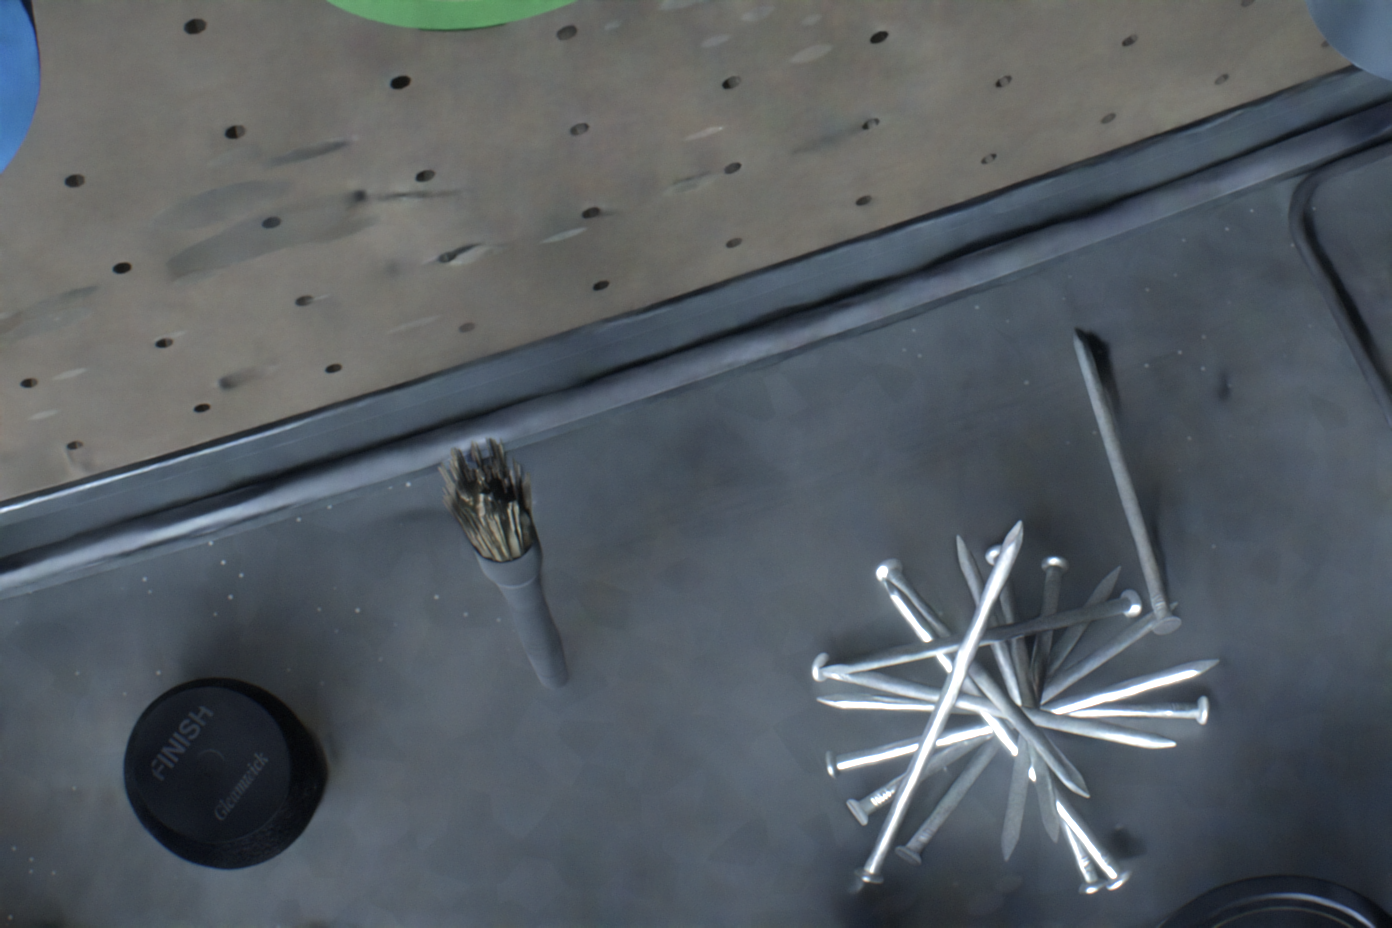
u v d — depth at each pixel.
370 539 0.722
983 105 0.674
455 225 0.596
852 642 0.712
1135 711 0.690
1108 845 0.664
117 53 0.468
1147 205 0.786
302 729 0.655
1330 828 0.671
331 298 0.600
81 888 0.615
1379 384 0.787
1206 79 0.731
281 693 0.677
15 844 0.621
